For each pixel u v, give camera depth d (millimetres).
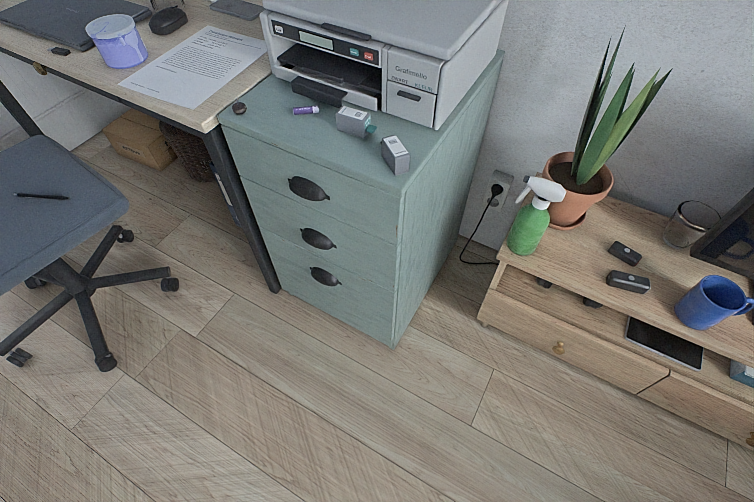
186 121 810
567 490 1060
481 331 1327
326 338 1312
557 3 863
